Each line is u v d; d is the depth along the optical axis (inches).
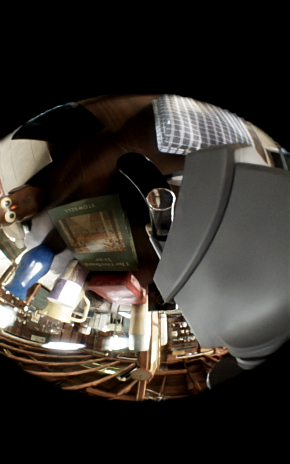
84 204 6.59
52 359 44.74
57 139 2.67
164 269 2.42
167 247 2.27
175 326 132.82
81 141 3.82
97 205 6.66
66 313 9.95
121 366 71.73
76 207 6.73
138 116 2.27
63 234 8.45
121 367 68.55
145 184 2.77
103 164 5.49
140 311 15.69
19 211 4.73
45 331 77.26
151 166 2.35
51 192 6.70
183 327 128.61
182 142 2.72
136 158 2.19
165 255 2.36
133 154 2.10
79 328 132.62
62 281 9.57
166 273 2.34
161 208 2.86
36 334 62.42
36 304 77.91
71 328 127.28
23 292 6.32
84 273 12.07
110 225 7.75
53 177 5.76
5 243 31.14
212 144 2.35
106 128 3.16
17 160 2.83
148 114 2.03
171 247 2.12
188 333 116.53
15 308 56.81
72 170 5.59
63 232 8.30
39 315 85.96
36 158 3.53
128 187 6.77
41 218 8.47
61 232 8.30
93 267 11.50
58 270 14.95
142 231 9.35
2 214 3.32
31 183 5.70
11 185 4.56
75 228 8.00
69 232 8.29
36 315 71.84
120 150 4.73
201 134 2.04
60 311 9.50
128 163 2.31
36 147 2.66
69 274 10.51
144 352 31.64
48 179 5.80
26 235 10.07
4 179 3.70
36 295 83.44
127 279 11.76
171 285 2.14
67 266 11.50
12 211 4.00
